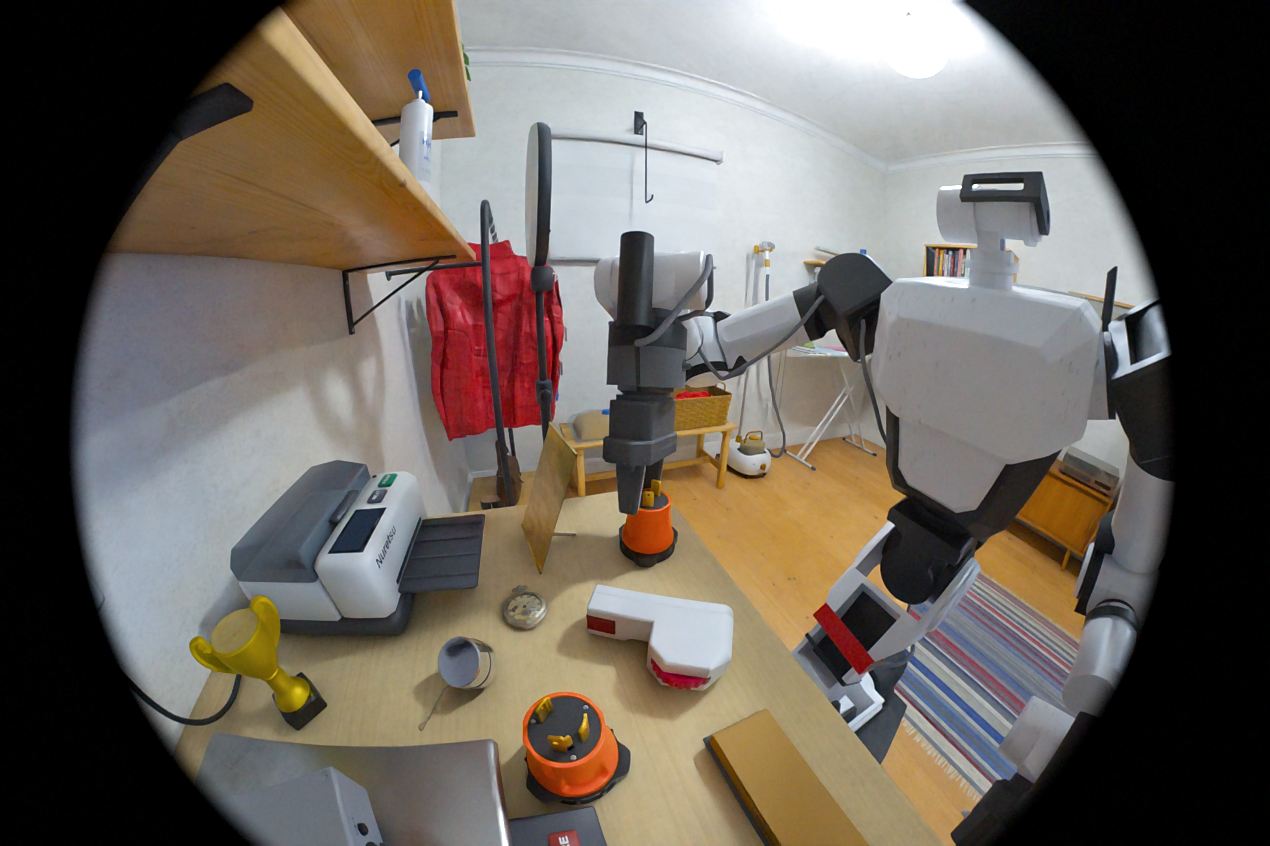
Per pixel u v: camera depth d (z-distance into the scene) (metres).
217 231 0.161
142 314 0.128
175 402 0.182
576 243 1.746
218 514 0.234
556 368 1.242
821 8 0.686
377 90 0.357
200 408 0.219
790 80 1.310
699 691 0.238
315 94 0.076
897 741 0.656
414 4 0.195
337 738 0.159
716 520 1.887
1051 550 1.209
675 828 0.137
